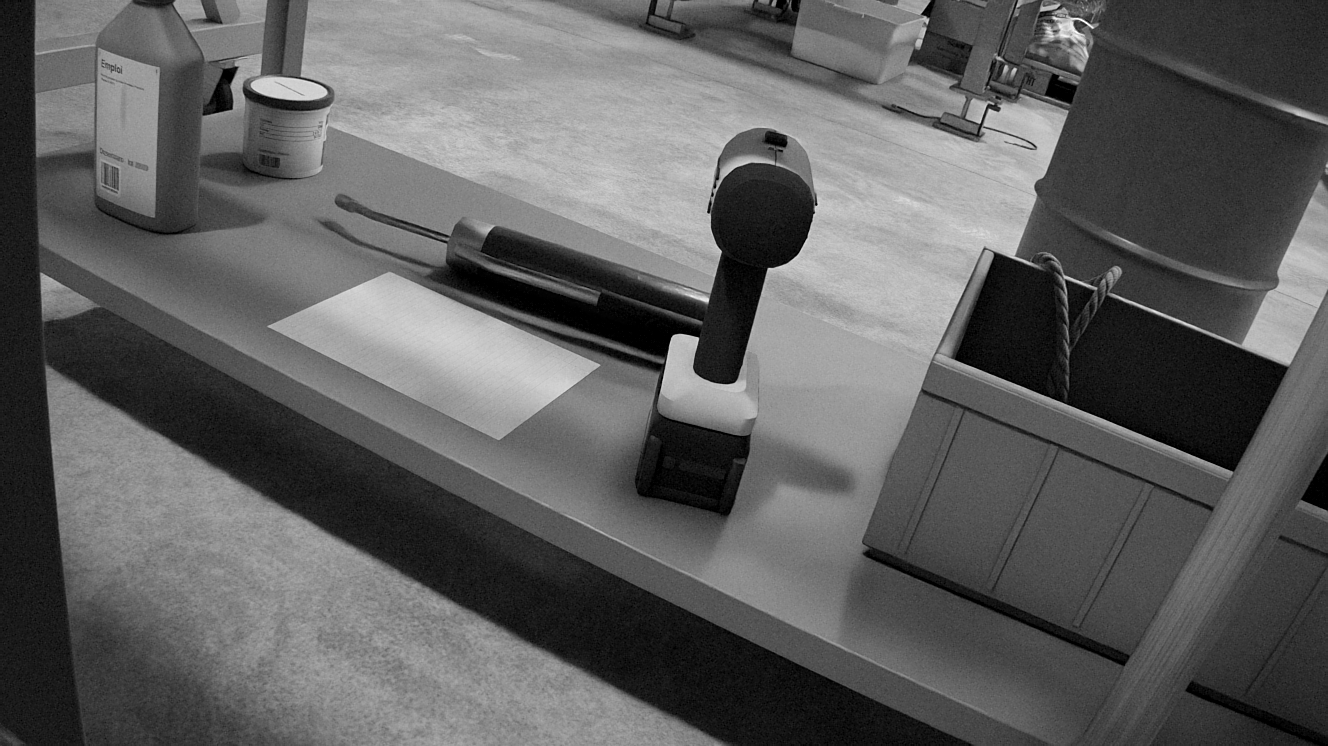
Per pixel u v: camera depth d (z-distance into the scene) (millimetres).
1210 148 1598
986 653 720
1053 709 683
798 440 917
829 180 2389
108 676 756
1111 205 1716
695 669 931
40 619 273
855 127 2926
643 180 2072
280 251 995
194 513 941
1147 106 1639
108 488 937
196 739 731
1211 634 359
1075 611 734
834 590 744
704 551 749
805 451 904
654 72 2928
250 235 1009
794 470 873
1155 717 378
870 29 3505
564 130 2243
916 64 4223
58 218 945
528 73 2601
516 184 1887
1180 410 937
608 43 3133
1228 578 347
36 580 267
